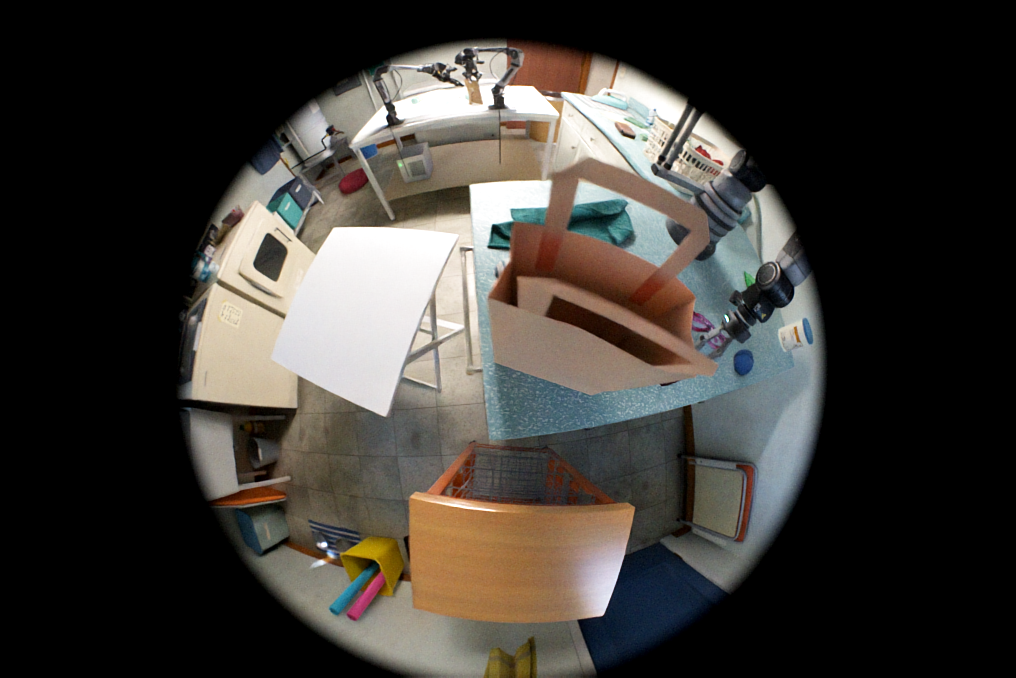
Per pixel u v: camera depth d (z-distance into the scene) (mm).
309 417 1305
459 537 377
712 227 393
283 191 1321
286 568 732
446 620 696
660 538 1103
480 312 479
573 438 1278
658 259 512
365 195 1752
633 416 430
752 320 219
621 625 517
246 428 1086
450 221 1612
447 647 501
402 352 659
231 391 715
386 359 655
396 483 1226
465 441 1282
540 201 550
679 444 1246
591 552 363
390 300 696
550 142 1045
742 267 525
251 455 1044
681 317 203
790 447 432
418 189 1430
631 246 519
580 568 355
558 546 370
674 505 1153
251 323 892
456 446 1276
